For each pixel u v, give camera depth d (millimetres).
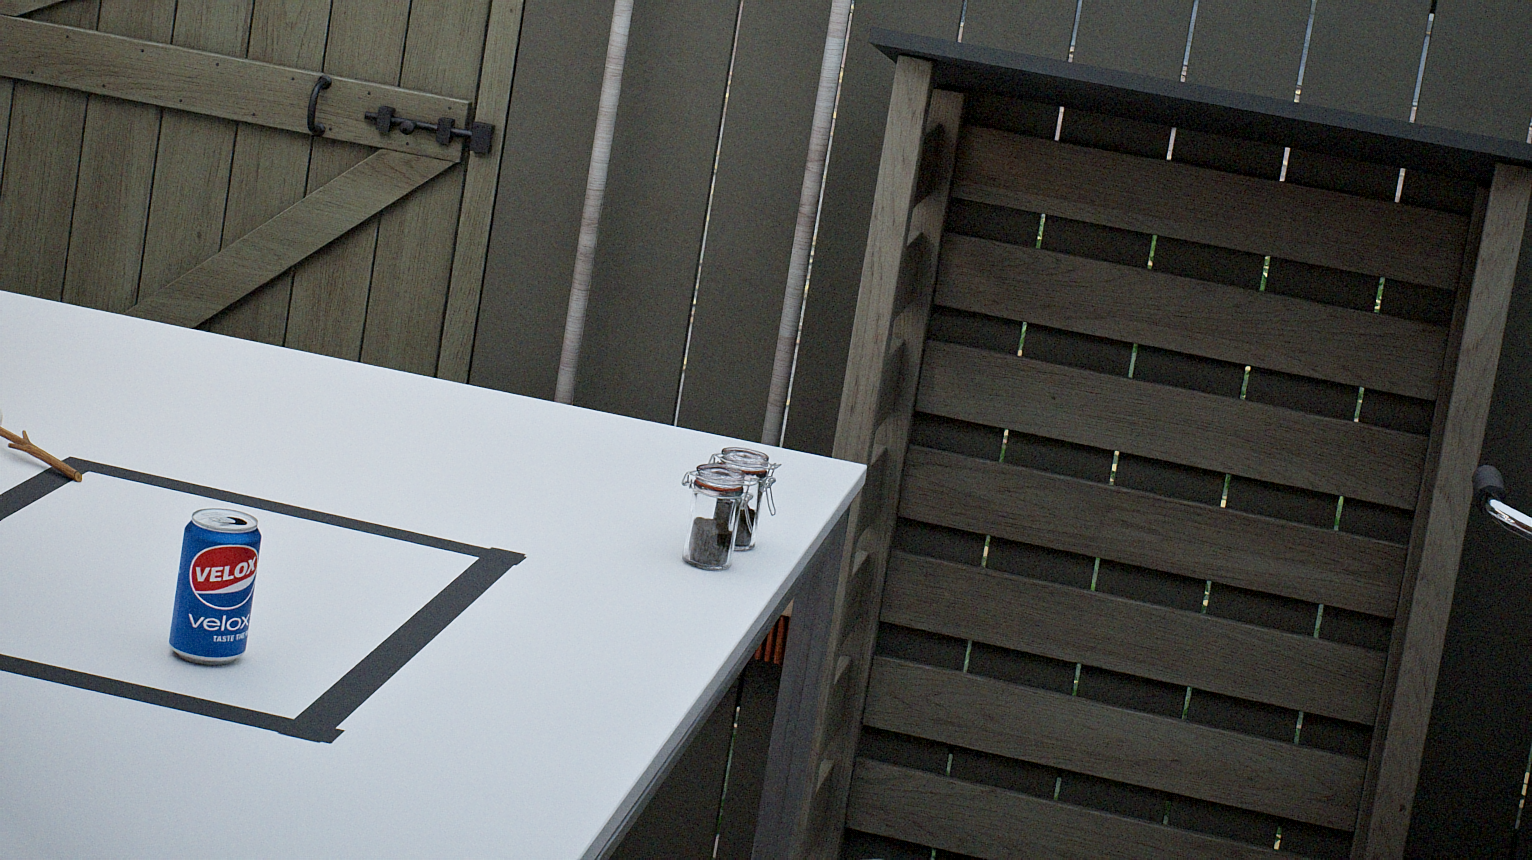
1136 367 4252
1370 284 4177
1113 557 4258
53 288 4589
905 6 4270
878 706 4346
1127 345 4251
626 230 4380
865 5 4281
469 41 4423
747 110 4329
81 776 2291
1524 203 3710
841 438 3908
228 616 2559
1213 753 4256
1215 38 4188
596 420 3590
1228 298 4193
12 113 4576
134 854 2166
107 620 2641
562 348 4344
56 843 2164
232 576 2554
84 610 2657
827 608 3551
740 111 4331
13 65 4547
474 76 4427
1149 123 4217
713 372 4374
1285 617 4242
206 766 2348
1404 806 3807
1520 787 4199
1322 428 4184
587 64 4369
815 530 3269
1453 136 3661
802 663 3573
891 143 3859
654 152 4361
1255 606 4249
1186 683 4254
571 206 4394
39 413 3250
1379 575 4187
